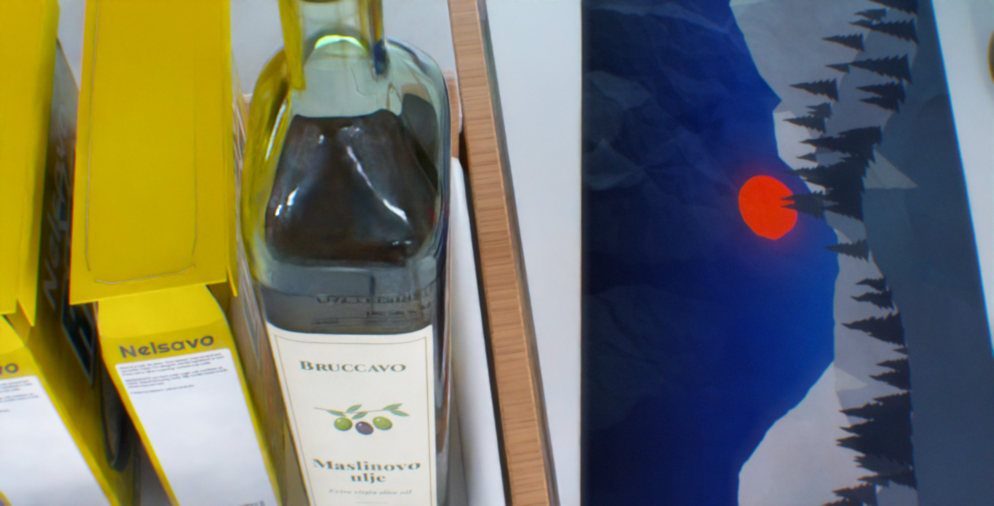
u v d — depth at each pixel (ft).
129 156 1.142
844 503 1.608
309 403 1.194
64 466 1.323
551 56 1.940
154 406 1.249
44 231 1.207
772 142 1.879
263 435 1.355
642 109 1.897
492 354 1.717
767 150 1.871
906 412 1.673
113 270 1.084
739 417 1.661
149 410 1.254
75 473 1.342
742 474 1.623
